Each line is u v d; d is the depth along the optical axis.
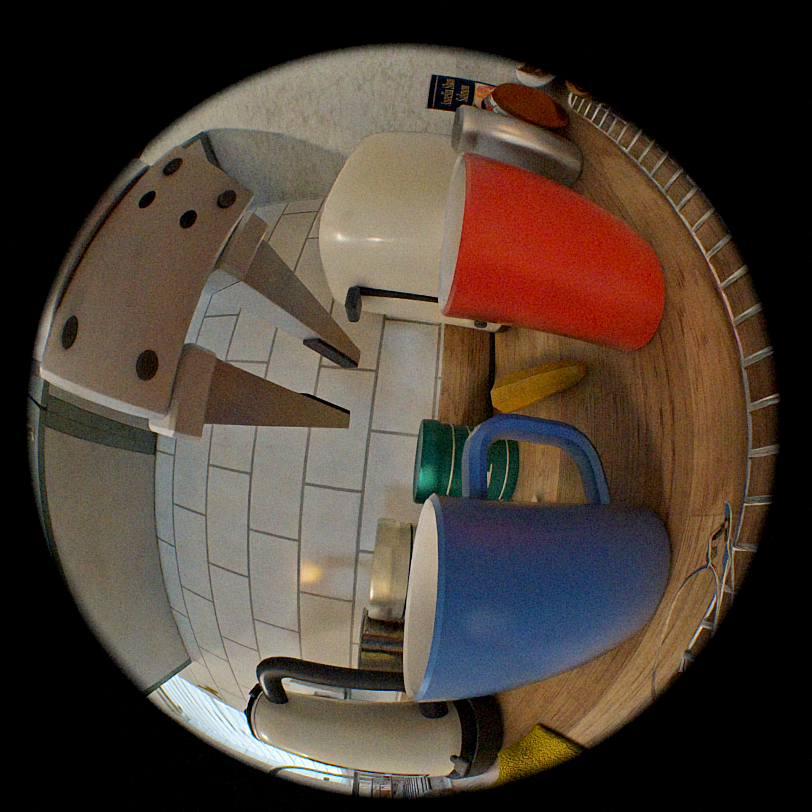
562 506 0.095
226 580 0.358
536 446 0.238
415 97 0.196
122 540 0.246
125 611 0.171
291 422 0.108
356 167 0.212
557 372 0.179
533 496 0.221
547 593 0.064
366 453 0.396
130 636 0.140
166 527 0.362
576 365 0.164
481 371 0.402
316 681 0.159
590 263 0.082
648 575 0.064
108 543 0.202
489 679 0.056
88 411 0.189
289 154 0.326
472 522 0.081
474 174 0.073
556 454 0.202
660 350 0.095
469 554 0.071
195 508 0.372
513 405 0.248
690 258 0.052
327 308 0.425
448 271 0.150
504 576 0.067
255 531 0.374
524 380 0.216
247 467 0.387
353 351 0.145
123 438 0.285
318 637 0.352
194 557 0.359
